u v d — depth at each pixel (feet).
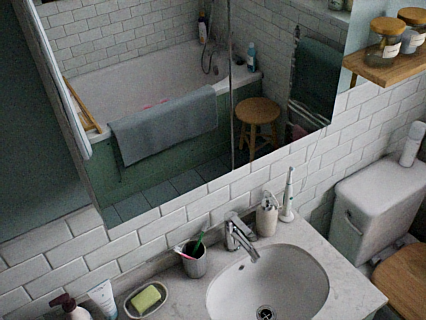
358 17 3.598
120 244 3.568
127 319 3.695
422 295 5.076
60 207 2.995
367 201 4.821
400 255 5.535
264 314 4.232
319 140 4.373
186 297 3.829
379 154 5.350
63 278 3.419
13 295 3.217
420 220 6.568
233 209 4.218
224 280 4.189
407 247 5.633
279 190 4.500
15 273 3.100
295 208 4.939
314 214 5.314
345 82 4.047
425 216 6.434
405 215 5.392
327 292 3.957
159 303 3.777
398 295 5.101
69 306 3.276
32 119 2.491
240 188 4.074
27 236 2.964
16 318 3.385
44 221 2.988
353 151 4.916
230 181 3.917
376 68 3.588
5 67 2.237
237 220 3.831
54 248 3.175
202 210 3.938
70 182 2.916
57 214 3.017
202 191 3.771
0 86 2.279
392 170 5.190
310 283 4.289
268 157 4.032
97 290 3.426
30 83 2.360
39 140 2.597
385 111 4.789
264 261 4.403
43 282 3.317
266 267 4.456
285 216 4.416
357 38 3.757
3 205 2.724
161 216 3.664
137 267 3.879
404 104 4.943
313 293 4.251
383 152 5.381
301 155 4.339
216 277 4.010
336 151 4.695
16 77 2.299
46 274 3.288
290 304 4.253
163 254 3.974
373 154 5.262
